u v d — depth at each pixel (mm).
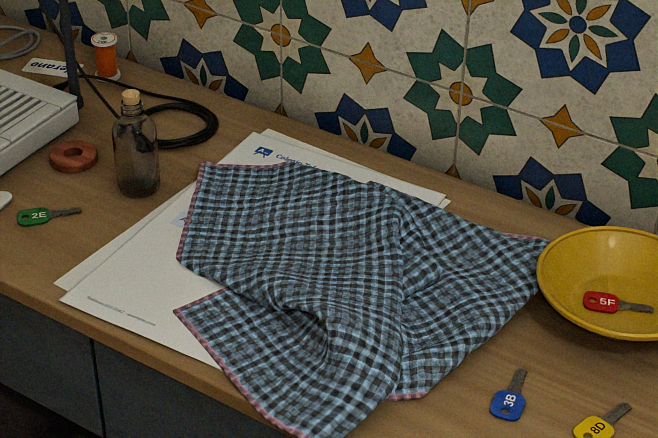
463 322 932
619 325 950
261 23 1179
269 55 1195
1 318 1043
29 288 980
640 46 966
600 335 911
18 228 1045
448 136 1122
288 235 1024
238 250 1015
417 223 1041
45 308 973
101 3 1292
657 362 923
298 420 856
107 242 1031
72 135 1167
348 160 1140
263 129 1183
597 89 1008
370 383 864
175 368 913
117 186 1099
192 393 938
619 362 923
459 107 1099
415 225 1018
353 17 1112
